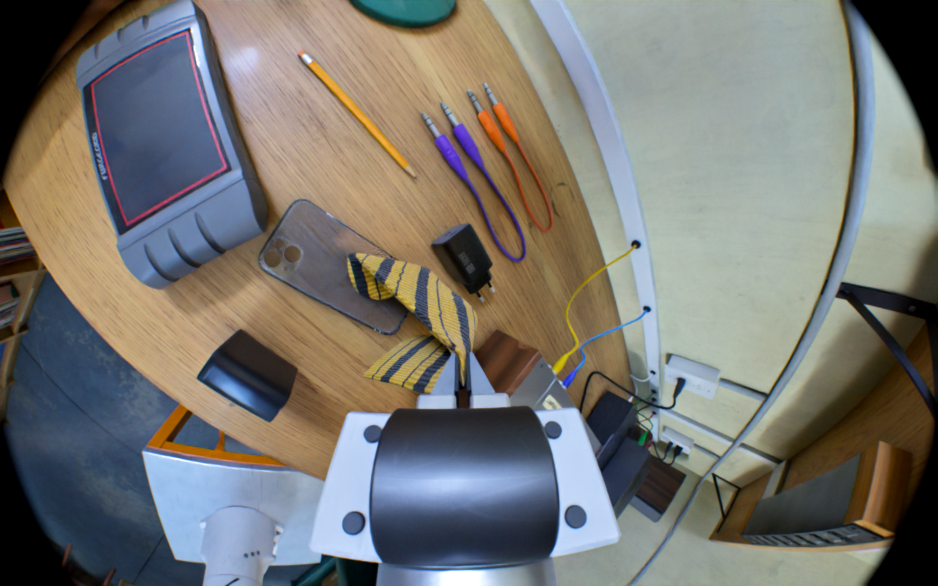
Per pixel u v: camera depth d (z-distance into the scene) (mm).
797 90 79
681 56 138
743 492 491
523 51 242
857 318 115
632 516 822
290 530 372
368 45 167
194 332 148
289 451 208
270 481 342
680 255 303
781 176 136
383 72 183
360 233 211
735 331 295
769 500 236
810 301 168
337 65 161
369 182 205
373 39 167
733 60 106
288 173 167
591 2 148
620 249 389
